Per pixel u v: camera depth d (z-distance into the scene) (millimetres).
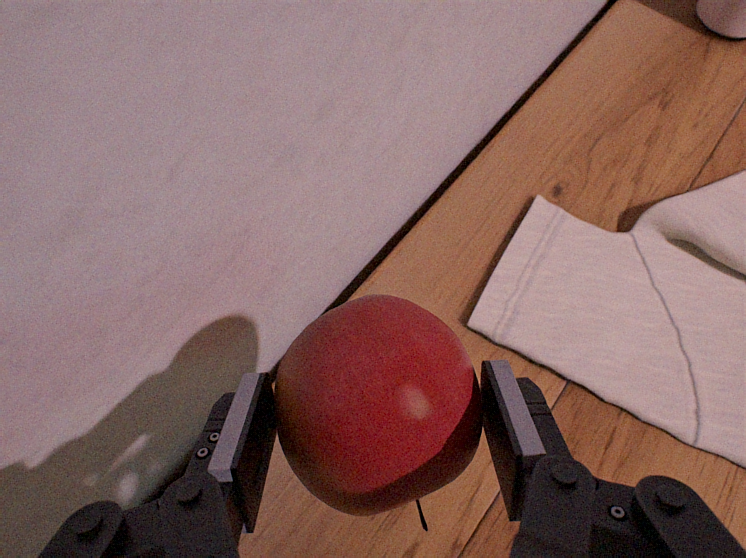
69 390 156
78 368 154
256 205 181
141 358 177
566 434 252
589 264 291
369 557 228
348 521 235
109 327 155
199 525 96
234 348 232
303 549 230
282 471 246
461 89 278
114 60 108
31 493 170
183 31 118
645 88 367
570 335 270
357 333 128
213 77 133
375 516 236
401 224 325
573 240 299
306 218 217
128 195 132
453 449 125
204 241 169
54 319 135
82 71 104
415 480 122
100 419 178
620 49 387
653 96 363
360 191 246
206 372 223
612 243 296
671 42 390
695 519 91
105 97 111
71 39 99
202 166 148
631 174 329
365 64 187
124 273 147
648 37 393
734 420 249
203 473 108
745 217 292
